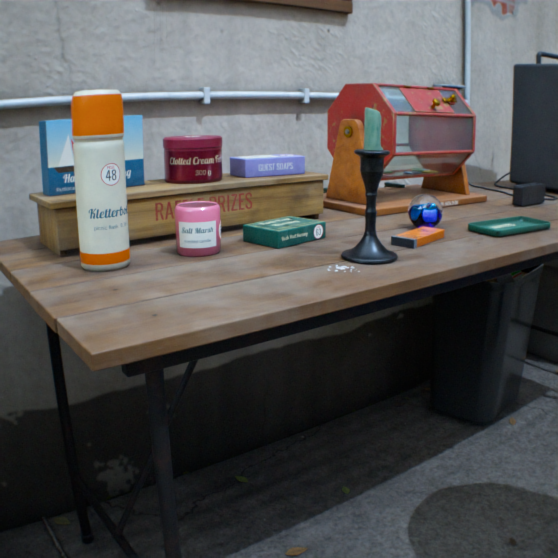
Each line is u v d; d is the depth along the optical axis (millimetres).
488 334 1804
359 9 1700
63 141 1074
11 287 1300
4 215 1256
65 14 1227
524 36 2208
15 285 936
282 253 1061
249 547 1379
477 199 1625
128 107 1371
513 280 1800
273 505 1543
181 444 1671
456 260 1012
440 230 1176
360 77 1759
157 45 1374
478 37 2041
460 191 1662
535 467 1659
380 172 976
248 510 1524
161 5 1354
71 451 1292
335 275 925
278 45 1569
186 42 1415
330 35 1661
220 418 1732
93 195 915
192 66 1441
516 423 1918
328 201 1511
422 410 2036
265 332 830
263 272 943
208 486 1625
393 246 1112
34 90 1231
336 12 1655
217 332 724
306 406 1925
